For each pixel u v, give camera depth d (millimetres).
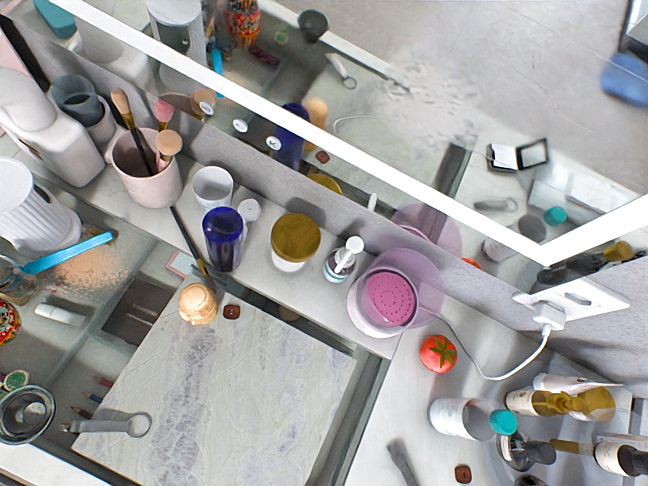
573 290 521
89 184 658
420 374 653
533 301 587
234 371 600
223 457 559
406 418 625
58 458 526
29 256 595
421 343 672
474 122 333
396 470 597
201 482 544
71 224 613
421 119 355
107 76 604
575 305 548
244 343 617
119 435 545
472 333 696
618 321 552
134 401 562
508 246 455
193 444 558
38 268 573
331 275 645
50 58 634
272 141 484
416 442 616
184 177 694
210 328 615
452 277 653
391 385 638
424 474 602
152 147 645
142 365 580
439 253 608
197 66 431
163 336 598
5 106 511
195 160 709
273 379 607
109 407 554
